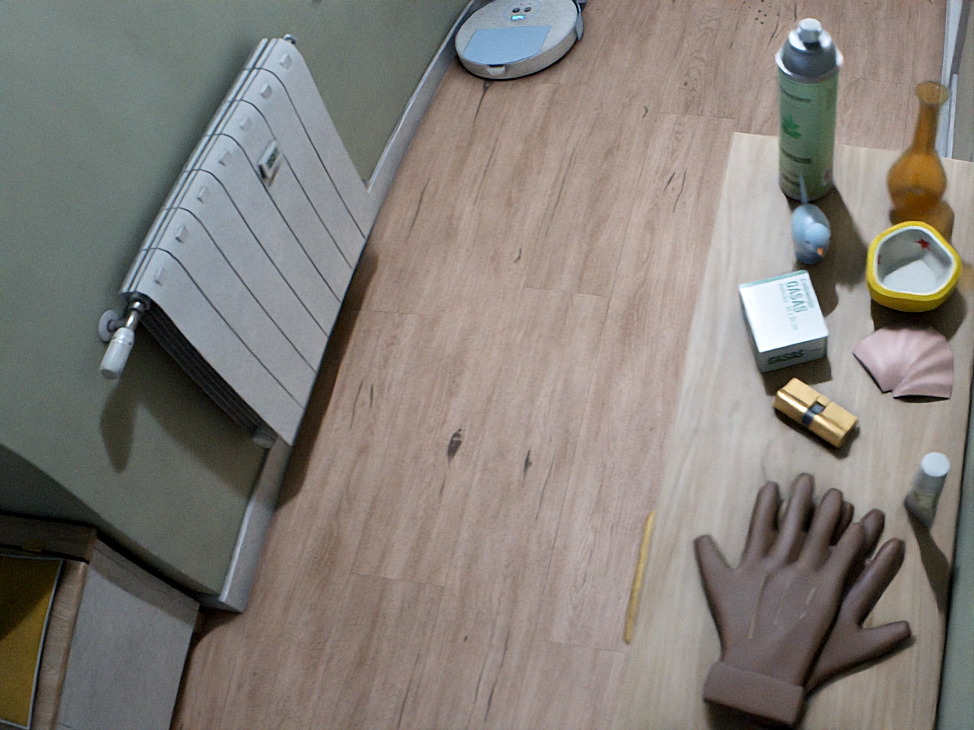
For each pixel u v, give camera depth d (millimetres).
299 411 1723
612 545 1818
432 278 1986
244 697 1740
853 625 753
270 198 1479
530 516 1835
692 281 1977
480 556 1813
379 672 1752
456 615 1781
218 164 1256
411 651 1763
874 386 823
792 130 792
